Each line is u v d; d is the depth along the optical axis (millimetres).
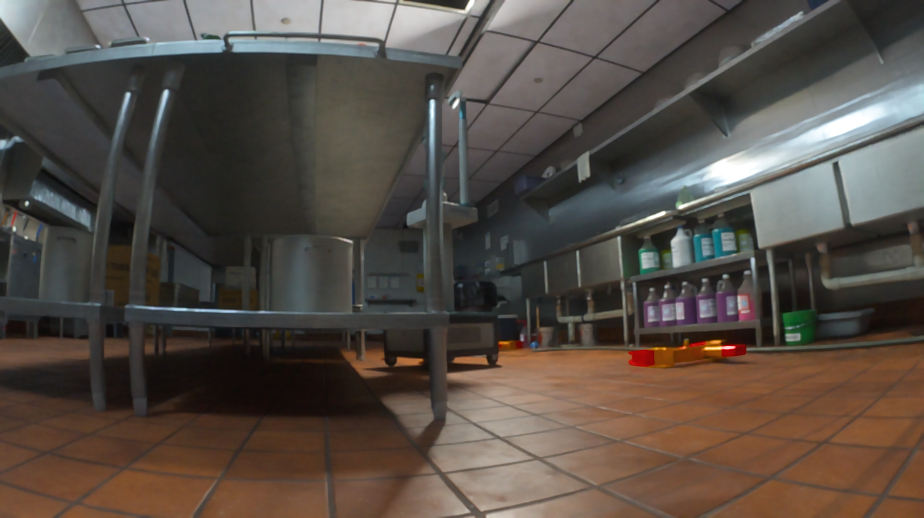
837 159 1532
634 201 4141
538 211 5757
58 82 715
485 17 3228
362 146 1584
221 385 1348
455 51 3800
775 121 2516
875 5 1463
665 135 3680
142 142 1259
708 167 3201
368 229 2922
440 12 3211
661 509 382
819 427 515
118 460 427
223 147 1438
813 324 1764
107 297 1368
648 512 381
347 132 1454
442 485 521
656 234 3095
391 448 706
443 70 1115
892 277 1423
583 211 5019
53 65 651
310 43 932
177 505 347
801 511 286
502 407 1102
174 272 8171
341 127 1411
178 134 1265
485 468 593
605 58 3683
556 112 4815
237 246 3113
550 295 4546
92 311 686
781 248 2011
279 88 1110
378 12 3136
